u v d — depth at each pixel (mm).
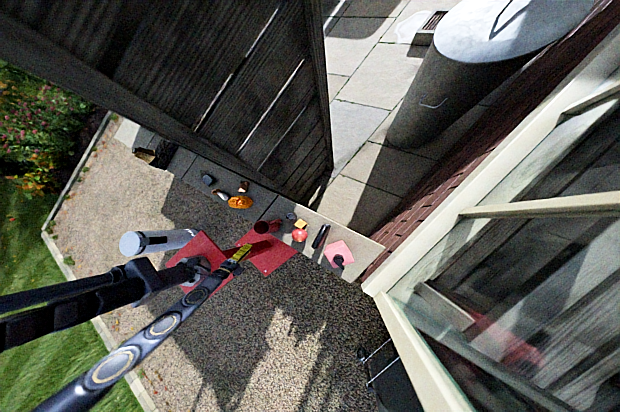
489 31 419
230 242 1223
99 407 1494
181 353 1260
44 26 130
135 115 198
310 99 446
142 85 192
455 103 593
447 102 594
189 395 1192
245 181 659
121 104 183
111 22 151
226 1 198
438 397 181
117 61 173
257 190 652
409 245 442
